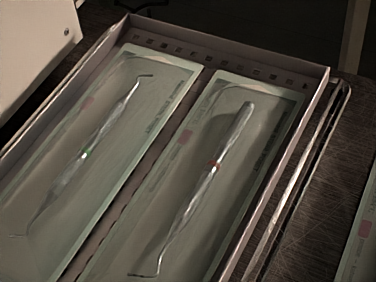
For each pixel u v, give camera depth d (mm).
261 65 491
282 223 396
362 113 488
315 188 444
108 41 510
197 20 2004
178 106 509
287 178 452
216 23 1986
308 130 481
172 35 520
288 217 398
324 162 459
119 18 593
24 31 471
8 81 472
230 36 1938
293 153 467
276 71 485
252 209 402
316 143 472
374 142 468
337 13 1970
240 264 409
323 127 482
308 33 1917
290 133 442
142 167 432
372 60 1815
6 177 437
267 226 395
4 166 434
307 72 477
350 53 1120
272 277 401
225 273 358
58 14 504
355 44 1105
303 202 437
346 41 1109
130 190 420
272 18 1980
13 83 479
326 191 442
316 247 413
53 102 465
